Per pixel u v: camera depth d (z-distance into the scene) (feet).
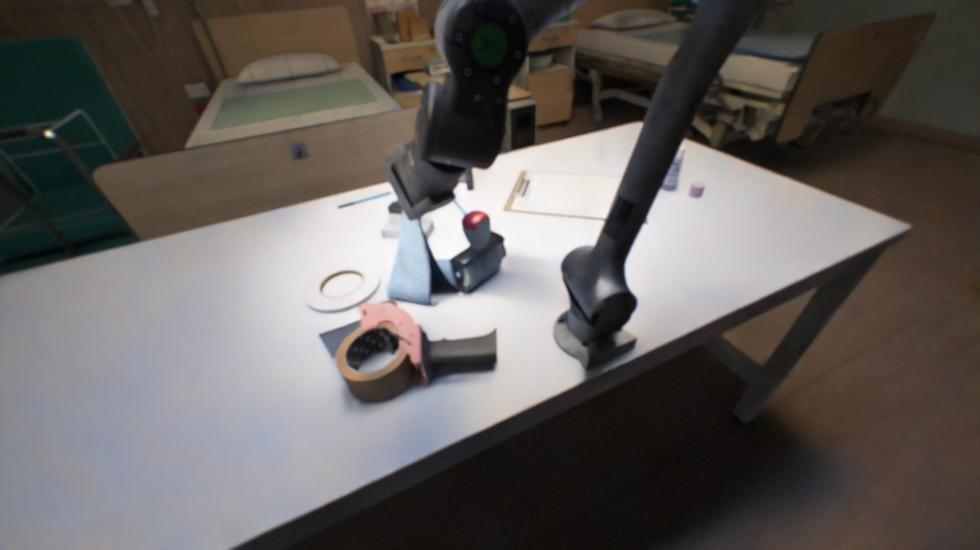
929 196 7.293
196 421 1.640
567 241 2.524
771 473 3.641
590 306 1.524
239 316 2.142
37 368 1.928
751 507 3.430
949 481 3.500
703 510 3.434
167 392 1.767
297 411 1.649
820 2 10.259
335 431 1.566
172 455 1.527
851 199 7.372
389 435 1.539
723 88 7.994
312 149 3.652
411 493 3.690
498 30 0.865
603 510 3.480
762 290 2.060
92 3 7.240
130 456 1.534
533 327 1.948
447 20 0.858
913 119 9.321
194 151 3.270
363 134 3.768
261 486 1.413
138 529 1.324
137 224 3.405
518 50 0.904
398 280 2.092
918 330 4.849
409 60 8.606
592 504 3.524
